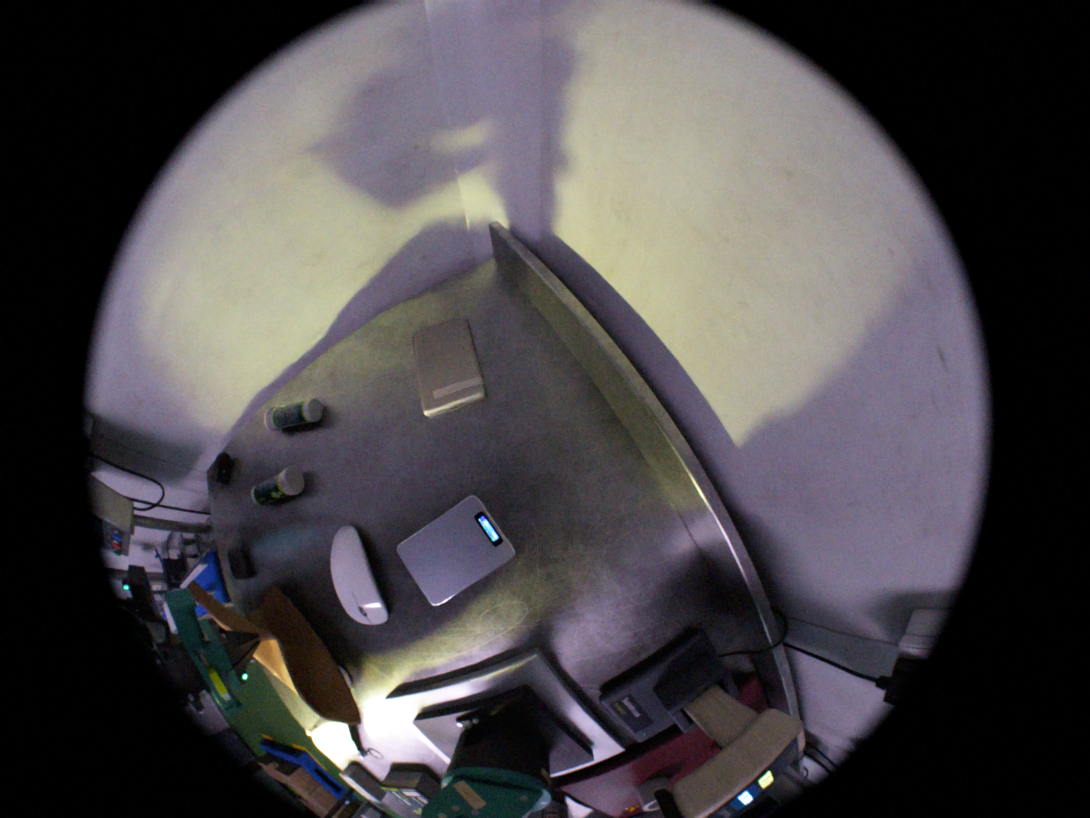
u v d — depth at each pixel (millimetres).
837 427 96
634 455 250
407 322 301
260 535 215
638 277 209
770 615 142
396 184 199
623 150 123
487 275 322
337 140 109
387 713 155
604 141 128
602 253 230
